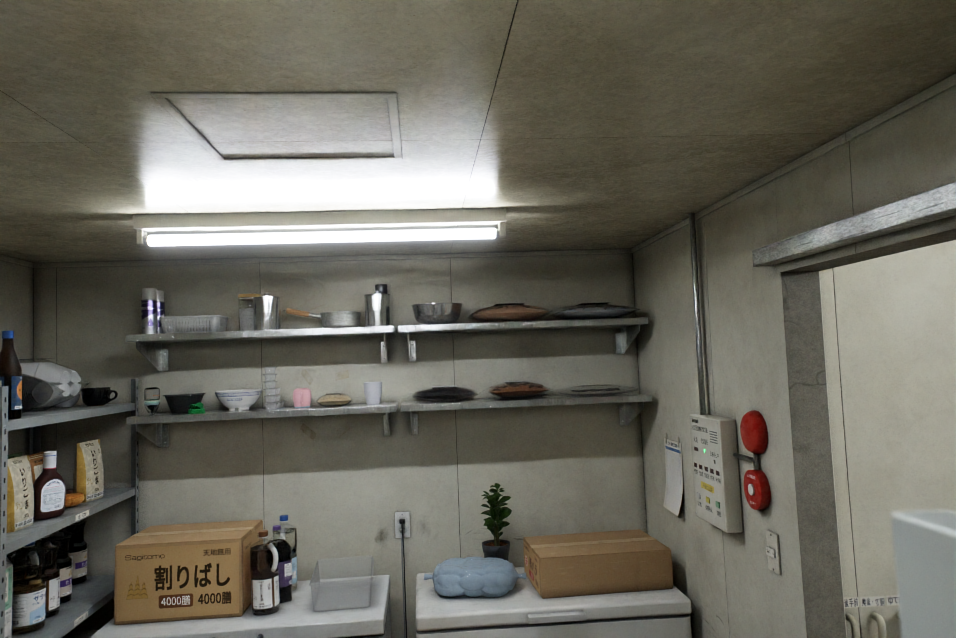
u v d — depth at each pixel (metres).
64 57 1.228
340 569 3.422
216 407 3.423
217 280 3.460
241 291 3.465
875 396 2.217
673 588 3.008
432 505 3.473
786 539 2.189
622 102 1.529
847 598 2.171
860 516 2.190
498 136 1.725
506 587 2.974
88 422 3.376
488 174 2.072
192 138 1.664
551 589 2.935
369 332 3.199
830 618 2.113
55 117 1.508
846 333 2.222
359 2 1.070
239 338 3.223
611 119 1.635
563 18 1.143
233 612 2.868
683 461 3.016
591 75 1.376
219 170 1.935
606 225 2.952
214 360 3.436
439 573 3.003
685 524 3.021
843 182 1.840
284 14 1.099
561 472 3.530
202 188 2.119
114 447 3.378
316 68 1.298
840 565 2.125
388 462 3.469
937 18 1.211
